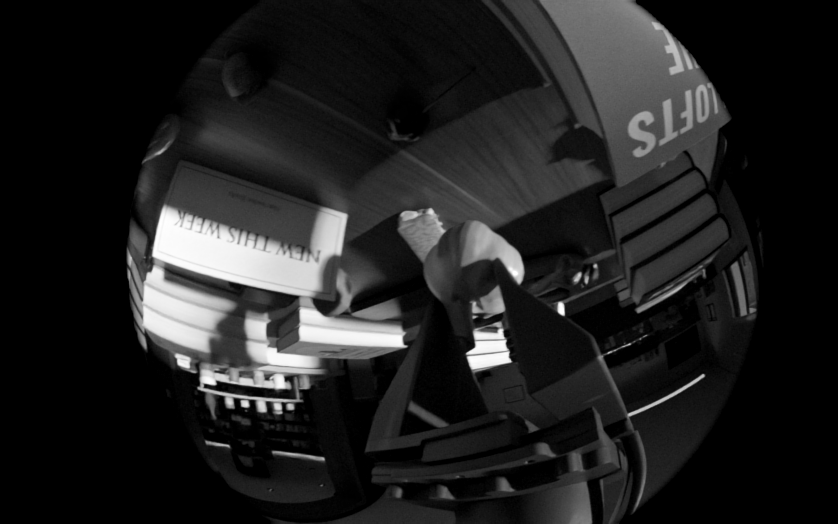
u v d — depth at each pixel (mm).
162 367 1256
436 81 126
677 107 53
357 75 111
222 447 3446
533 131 170
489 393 7176
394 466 72
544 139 178
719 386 1702
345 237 240
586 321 4102
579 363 56
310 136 137
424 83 126
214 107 86
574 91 86
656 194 208
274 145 133
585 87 53
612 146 73
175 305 193
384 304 378
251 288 228
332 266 197
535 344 71
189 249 110
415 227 222
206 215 121
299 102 114
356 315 401
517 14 58
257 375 1167
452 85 130
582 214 289
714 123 53
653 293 211
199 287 239
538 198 246
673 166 197
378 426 85
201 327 218
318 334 377
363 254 274
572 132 173
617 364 5016
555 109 153
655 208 207
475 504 56
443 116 149
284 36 72
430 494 56
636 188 227
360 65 106
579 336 62
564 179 225
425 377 101
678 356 4107
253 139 122
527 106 149
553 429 53
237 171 137
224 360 258
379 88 122
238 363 280
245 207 146
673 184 195
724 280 2227
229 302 277
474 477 54
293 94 108
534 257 373
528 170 208
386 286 359
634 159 80
